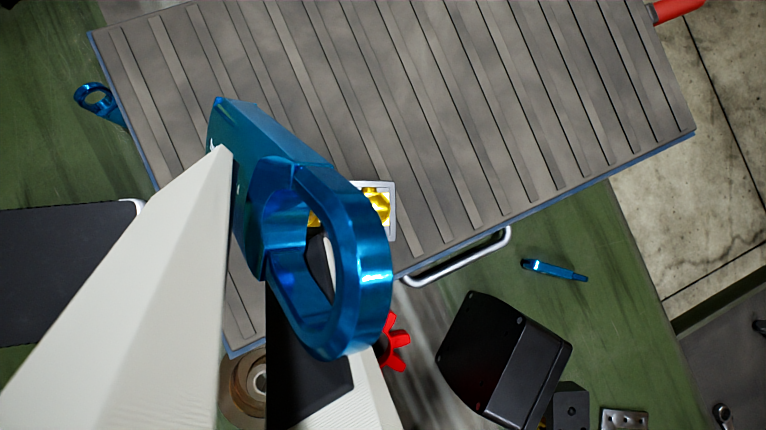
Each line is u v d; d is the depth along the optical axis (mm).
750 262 1097
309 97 227
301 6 231
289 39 227
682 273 1056
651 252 1043
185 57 217
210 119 83
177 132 214
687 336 470
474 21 250
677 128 271
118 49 210
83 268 279
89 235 281
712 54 1121
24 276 272
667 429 404
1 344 267
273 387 52
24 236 273
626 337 403
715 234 1083
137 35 214
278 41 227
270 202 56
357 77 234
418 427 359
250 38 223
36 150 320
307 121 227
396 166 234
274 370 53
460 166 241
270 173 54
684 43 1107
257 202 57
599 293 401
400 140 235
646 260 1039
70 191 322
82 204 281
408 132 237
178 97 215
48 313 273
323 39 230
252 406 322
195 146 215
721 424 464
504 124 247
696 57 1111
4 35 321
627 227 411
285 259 59
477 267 380
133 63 211
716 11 1134
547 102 255
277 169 53
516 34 254
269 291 66
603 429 386
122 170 330
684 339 469
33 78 323
